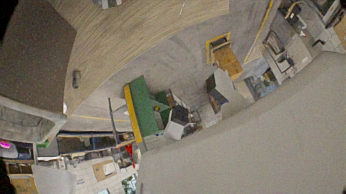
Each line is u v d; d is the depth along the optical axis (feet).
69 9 0.296
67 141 7.429
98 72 0.911
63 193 0.406
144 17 0.660
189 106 18.257
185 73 7.485
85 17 0.418
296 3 2.071
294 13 2.539
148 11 0.628
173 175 0.192
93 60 0.756
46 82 0.213
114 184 10.800
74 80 0.686
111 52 0.800
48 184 0.305
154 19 0.712
